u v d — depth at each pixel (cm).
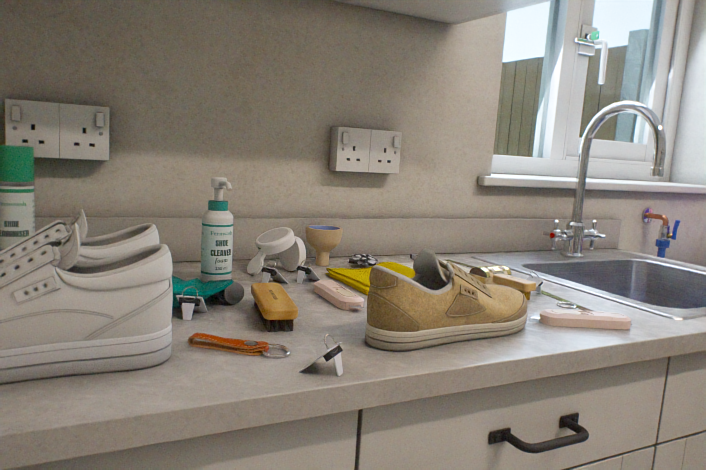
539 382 71.2
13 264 52.0
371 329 66.4
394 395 58.7
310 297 86.6
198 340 65.1
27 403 47.6
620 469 81.7
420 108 125.3
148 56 98.8
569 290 103.0
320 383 55.5
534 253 138.7
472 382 63.3
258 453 54.9
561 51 162.7
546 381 71.7
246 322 72.7
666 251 172.7
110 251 65.9
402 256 125.4
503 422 69.4
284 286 92.2
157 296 55.8
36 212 94.9
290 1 108.5
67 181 96.2
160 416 47.9
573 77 165.8
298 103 112.5
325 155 116.9
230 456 53.6
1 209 83.0
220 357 60.4
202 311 75.7
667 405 84.4
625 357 74.9
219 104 105.6
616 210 159.6
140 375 54.6
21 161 82.9
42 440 44.0
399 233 125.6
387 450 62.0
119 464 49.0
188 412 49.0
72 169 96.3
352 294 83.5
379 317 65.5
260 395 52.0
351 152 115.6
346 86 116.5
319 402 54.8
